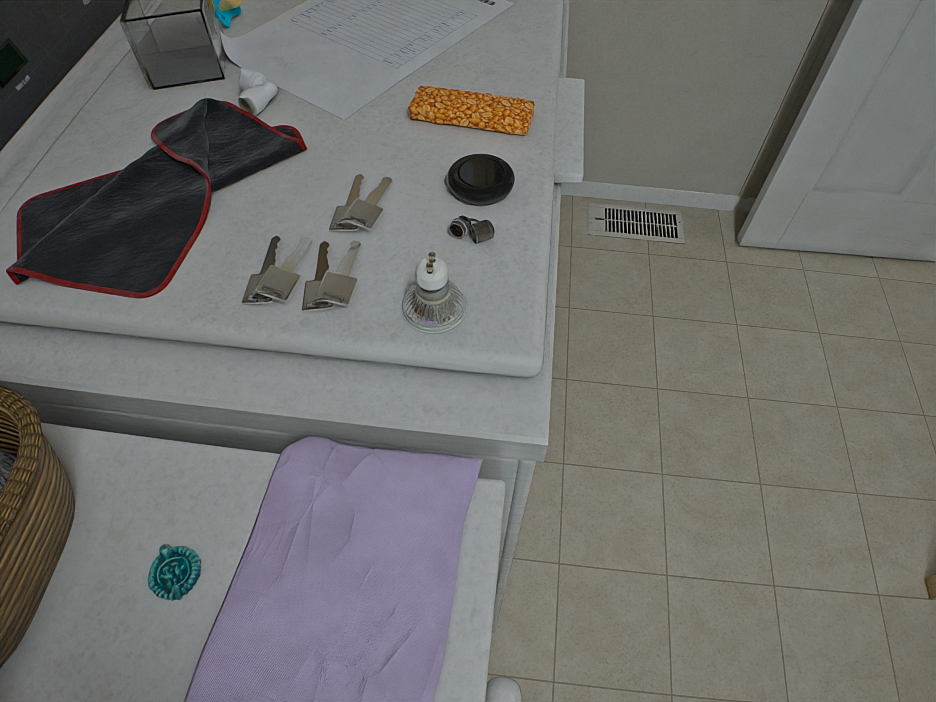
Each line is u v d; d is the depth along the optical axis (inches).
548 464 54.71
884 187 60.71
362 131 22.73
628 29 56.80
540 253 19.31
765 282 66.99
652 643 46.28
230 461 16.32
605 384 59.45
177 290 18.35
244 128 22.60
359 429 17.44
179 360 18.13
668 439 56.14
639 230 71.10
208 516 15.45
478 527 15.37
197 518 15.41
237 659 13.35
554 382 59.55
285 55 25.71
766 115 62.36
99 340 18.53
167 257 18.99
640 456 55.18
